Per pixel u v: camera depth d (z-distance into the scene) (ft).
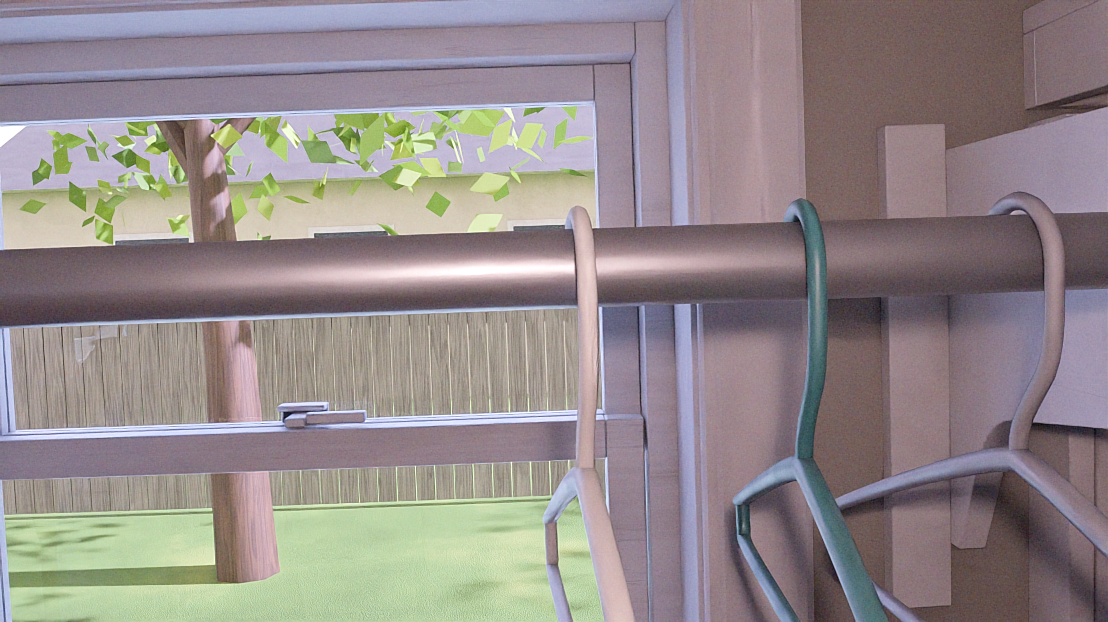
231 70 2.778
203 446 2.791
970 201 2.316
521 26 2.732
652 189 2.762
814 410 1.246
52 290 1.209
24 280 1.209
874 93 2.485
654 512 2.806
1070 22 2.264
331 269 1.217
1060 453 2.380
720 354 2.460
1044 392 1.240
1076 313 1.880
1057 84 2.332
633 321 2.914
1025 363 2.084
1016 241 1.236
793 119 2.425
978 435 2.317
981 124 2.495
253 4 2.439
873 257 1.230
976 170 2.278
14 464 2.781
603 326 2.913
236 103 2.857
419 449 2.805
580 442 1.269
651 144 2.756
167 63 2.715
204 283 1.213
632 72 2.842
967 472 1.422
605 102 2.881
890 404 2.466
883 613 1.003
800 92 2.428
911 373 2.461
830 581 2.542
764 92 2.426
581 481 1.248
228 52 2.717
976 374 2.317
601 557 1.091
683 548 2.748
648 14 2.652
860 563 1.075
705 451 2.484
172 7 2.435
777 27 2.414
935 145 2.436
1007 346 2.161
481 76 2.869
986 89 2.491
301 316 1.255
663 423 2.794
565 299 1.242
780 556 2.479
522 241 1.235
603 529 1.138
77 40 2.691
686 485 2.658
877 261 1.231
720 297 1.253
